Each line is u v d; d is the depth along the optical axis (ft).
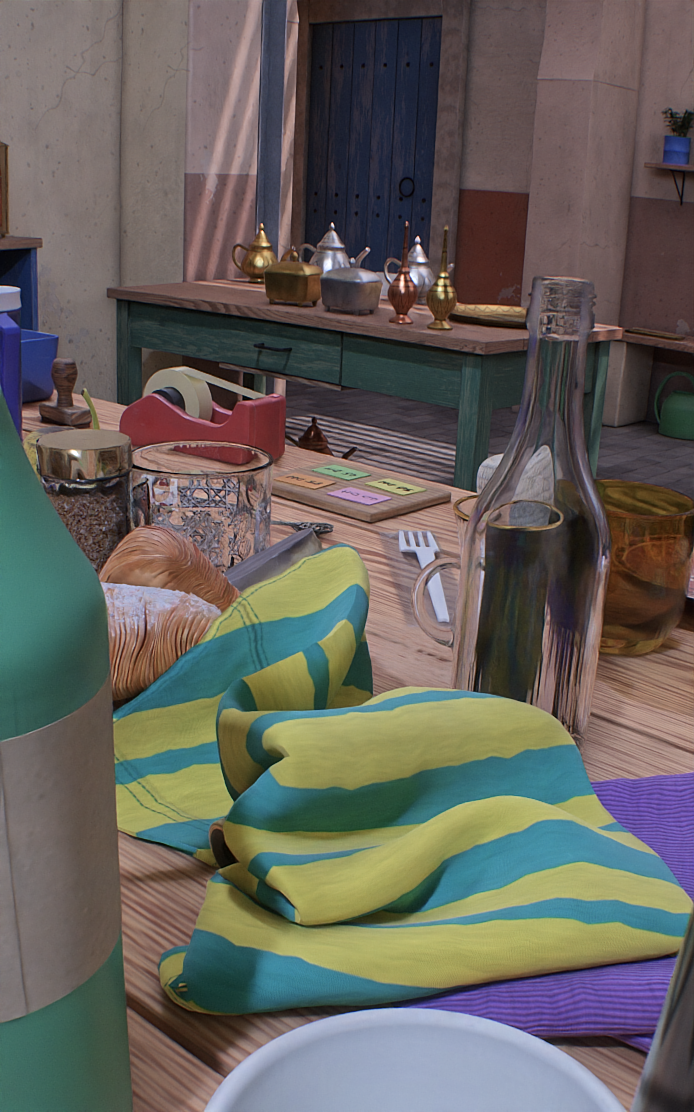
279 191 11.116
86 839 0.834
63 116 10.125
